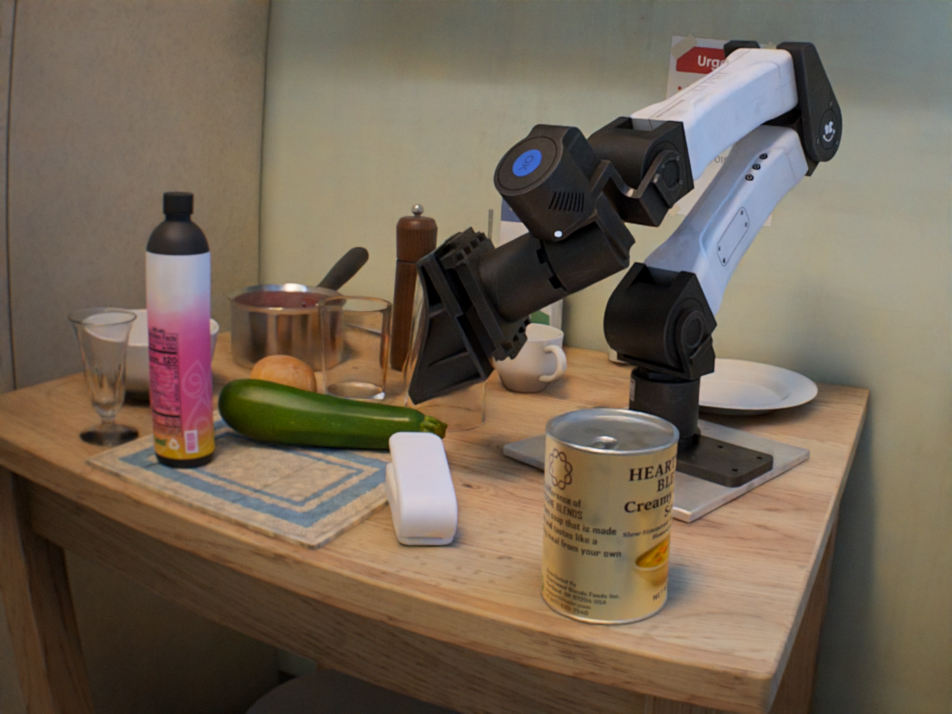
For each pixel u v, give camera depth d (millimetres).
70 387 842
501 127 1258
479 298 720
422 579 587
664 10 1186
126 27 1068
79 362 1033
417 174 1297
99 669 1038
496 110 1258
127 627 1101
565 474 554
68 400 805
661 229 1208
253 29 1315
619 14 1203
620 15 1202
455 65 1270
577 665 540
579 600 556
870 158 1132
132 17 1076
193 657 1236
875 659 1172
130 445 718
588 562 552
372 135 1313
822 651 1191
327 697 878
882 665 1170
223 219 1294
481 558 628
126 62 1076
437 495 640
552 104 1236
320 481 713
